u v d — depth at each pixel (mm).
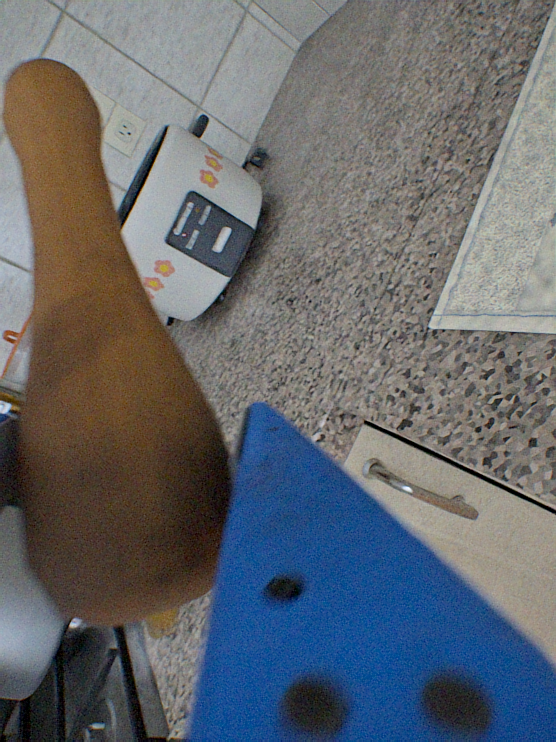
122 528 79
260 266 617
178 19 830
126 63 810
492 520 538
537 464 218
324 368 398
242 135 915
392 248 384
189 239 587
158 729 428
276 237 611
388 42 559
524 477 220
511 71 345
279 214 635
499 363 256
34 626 608
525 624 609
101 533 79
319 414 378
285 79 907
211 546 86
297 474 66
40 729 684
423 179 386
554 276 244
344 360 378
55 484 83
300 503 58
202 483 87
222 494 90
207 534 85
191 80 858
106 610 83
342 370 375
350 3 753
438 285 321
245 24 877
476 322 276
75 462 84
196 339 721
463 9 440
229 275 619
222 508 89
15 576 614
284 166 699
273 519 55
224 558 52
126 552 79
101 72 798
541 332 242
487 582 561
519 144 303
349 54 658
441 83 421
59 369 96
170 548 81
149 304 119
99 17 781
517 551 569
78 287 110
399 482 423
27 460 90
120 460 84
